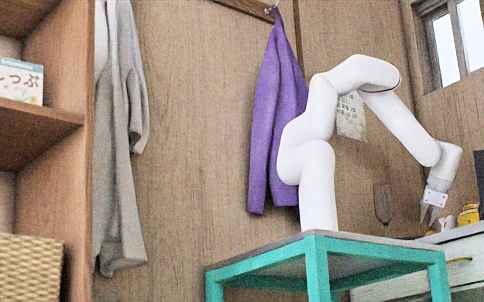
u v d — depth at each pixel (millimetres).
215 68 2221
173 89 2092
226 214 2084
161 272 1889
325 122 2014
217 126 2159
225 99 2211
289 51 2342
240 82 2272
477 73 2644
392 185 2611
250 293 2057
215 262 2010
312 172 1937
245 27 2359
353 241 1690
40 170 1590
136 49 1922
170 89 2085
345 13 2729
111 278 1793
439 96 2760
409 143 2189
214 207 2063
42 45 1701
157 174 1971
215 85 2201
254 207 2117
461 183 2619
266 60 2273
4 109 1370
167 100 2066
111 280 1791
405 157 2709
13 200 1677
